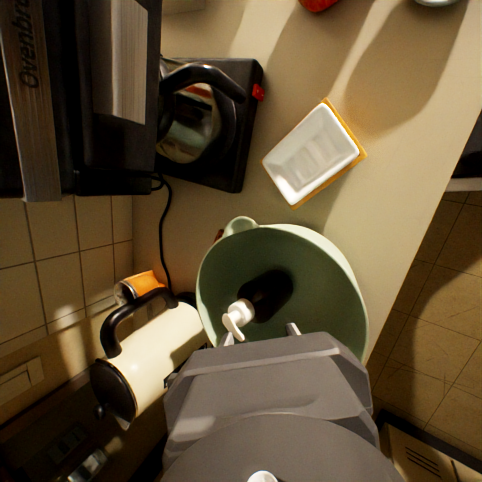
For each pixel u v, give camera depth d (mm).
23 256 389
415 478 986
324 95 311
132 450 1259
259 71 320
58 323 476
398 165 291
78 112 151
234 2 338
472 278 991
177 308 478
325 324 351
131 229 572
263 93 334
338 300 343
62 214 424
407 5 254
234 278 388
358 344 242
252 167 385
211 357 129
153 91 189
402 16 257
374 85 283
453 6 238
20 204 366
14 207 361
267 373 110
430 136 270
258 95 328
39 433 1259
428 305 1092
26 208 375
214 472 50
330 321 346
